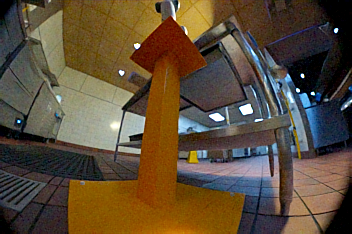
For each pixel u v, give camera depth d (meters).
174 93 0.422
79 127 2.598
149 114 0.392
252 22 1.255
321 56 0.772
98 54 2.289
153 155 0.306
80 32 1.585
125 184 0.418
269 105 0.233
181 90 0.835
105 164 0.943
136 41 2.027
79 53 2.145
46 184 0.197
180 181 0.636
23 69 0.422
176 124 0.390
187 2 1.209
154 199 0.248
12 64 0.273
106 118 3.252
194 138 0.412
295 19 0.741
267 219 0.135
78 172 0.454
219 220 0.171
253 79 0.763
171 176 0.316
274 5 0.771
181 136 0.471
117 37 1.888
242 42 0.332
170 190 0.298
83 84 2.871
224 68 0.563
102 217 0.153
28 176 0.172
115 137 3.329
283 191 0.144
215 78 0.660
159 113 0.349
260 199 0.249
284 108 1.593
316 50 0.701
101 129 3.063
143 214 0.201
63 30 1.394
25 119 0.651
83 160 0.850
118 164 1.114
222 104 0.989
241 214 0.185
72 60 2.327
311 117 0.914
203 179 0.680
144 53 0.501
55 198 0.158
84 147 2.575
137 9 1.345
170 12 0.546
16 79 0.374
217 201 0.279
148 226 0.156
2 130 0.559
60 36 1.448
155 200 0.248
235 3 1.041
